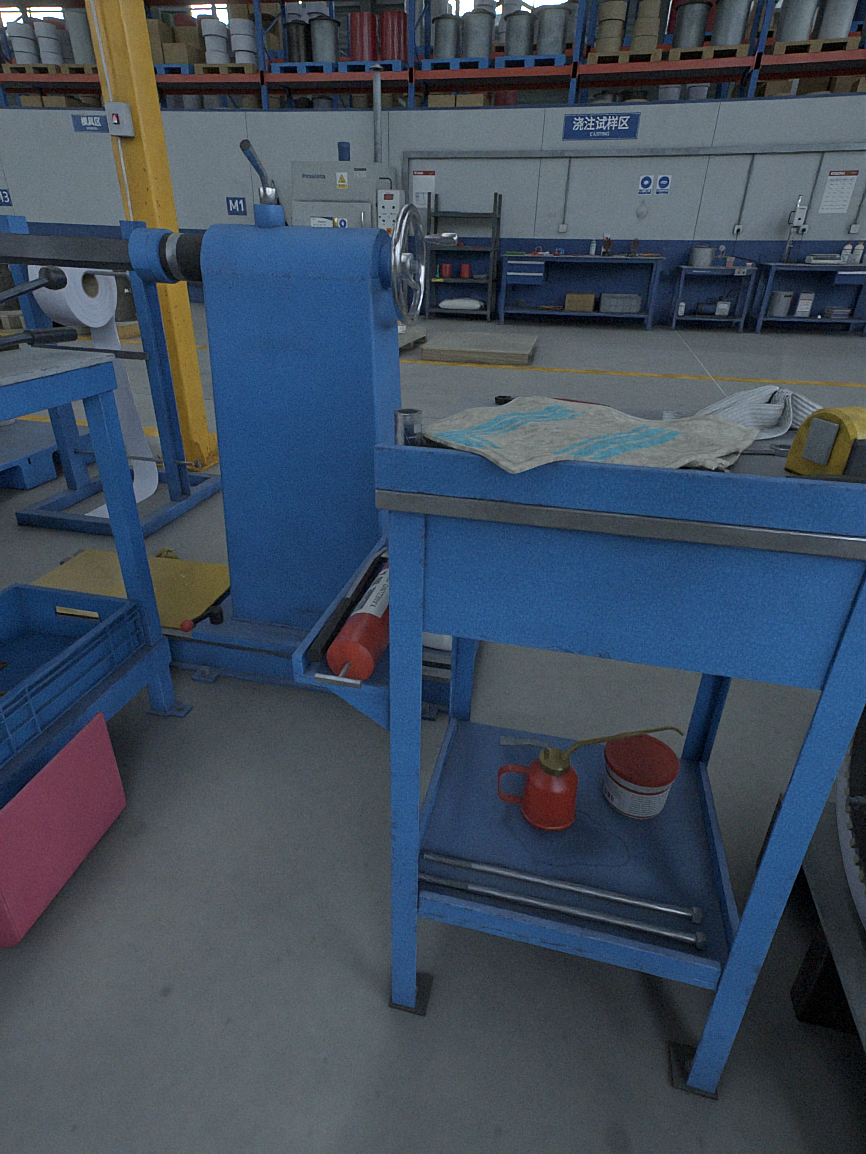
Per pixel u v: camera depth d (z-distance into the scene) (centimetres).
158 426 247.2
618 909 87.6
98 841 118.8
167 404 250.6
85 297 231.4
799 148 776.3
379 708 74.4
